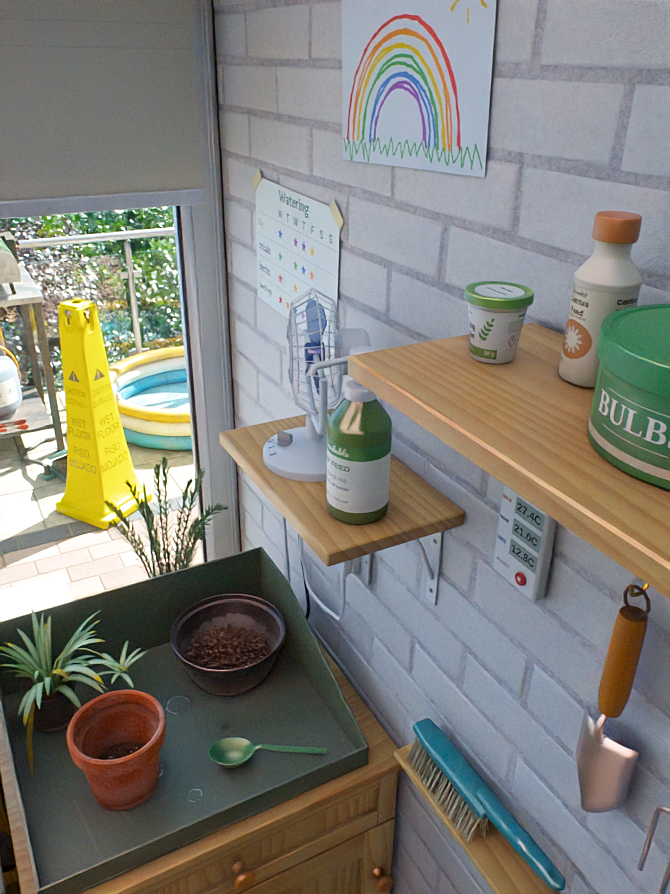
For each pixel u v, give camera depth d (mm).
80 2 1132
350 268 1052
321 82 1015
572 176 667
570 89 650
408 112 855
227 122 1329
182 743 1215
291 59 1080
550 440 515
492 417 547
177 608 1396
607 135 626
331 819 1202
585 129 645
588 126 642
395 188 916
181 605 1398
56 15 1124
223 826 1084
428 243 876
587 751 764
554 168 685
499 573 854
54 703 1191
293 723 1254
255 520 1656
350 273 1055
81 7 1135
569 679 814
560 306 711
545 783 895
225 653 1360
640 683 723
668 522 426
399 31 839
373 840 1269
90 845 1057
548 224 702
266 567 1421
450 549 970
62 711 1216
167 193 1295
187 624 1374
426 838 1212
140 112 1231
